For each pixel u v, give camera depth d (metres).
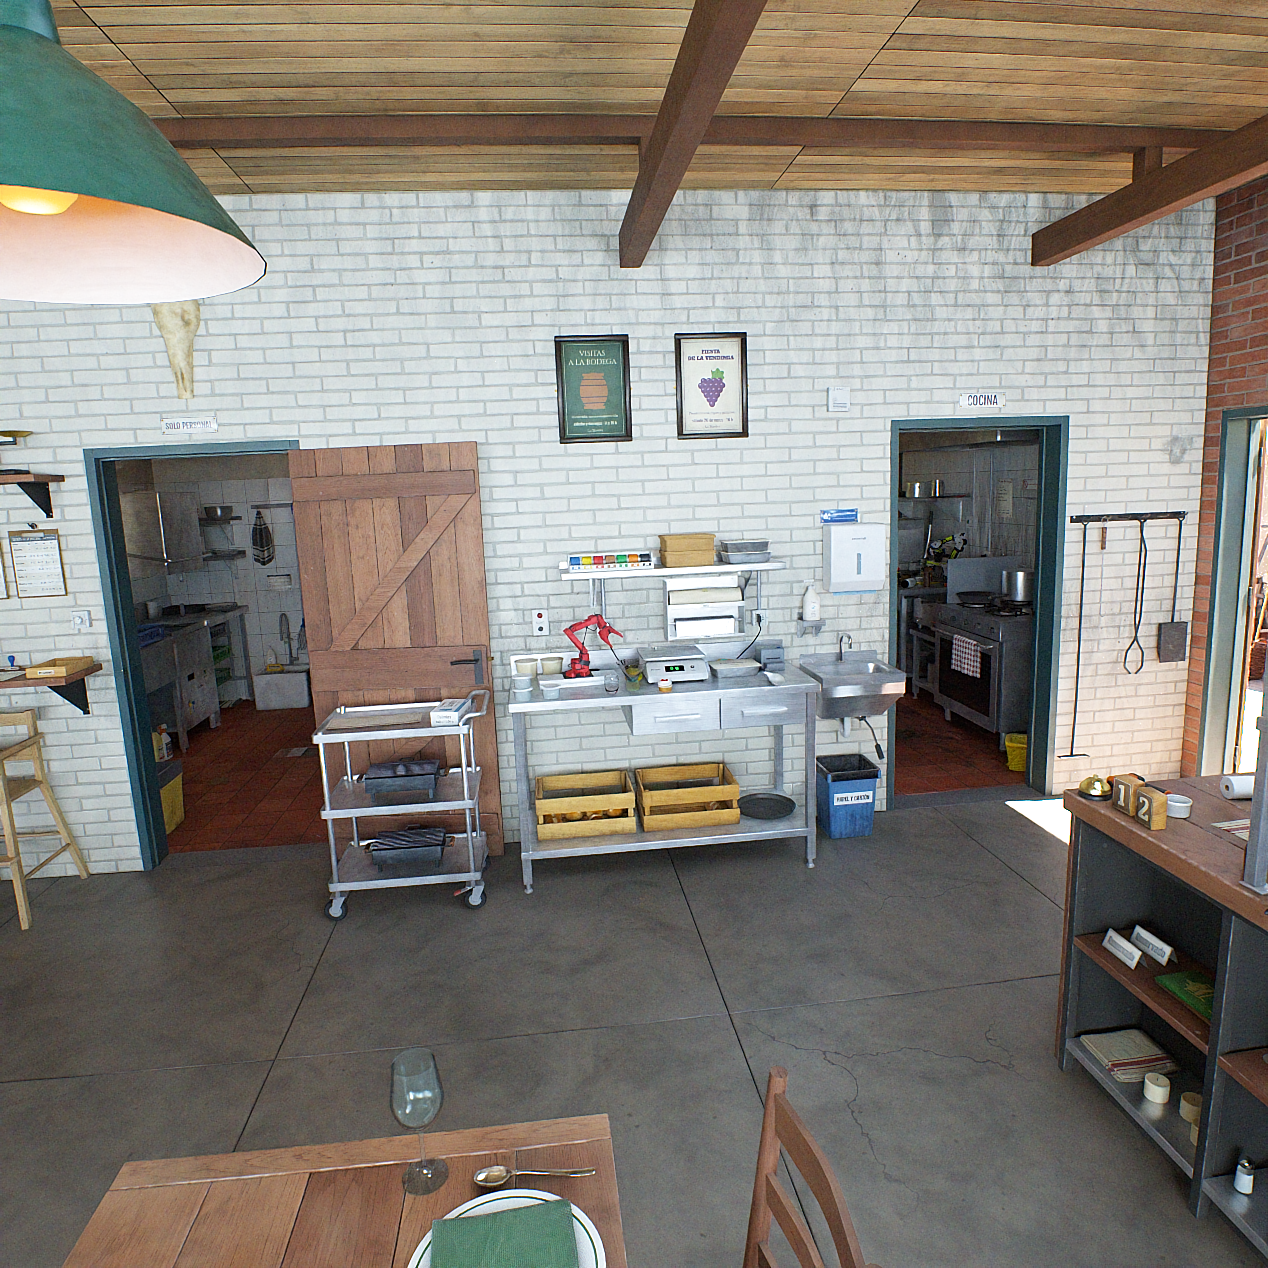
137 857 4.079
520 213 3.799
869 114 3.126
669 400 4.013
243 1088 2.525
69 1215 2.063
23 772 3.947
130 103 0.533
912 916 3.390
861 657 4.318
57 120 0.470
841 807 4.129
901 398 4.138
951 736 5.726
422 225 3.761
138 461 6.986
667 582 4.151
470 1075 2.558
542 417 3.958
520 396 3.932
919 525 7.460
